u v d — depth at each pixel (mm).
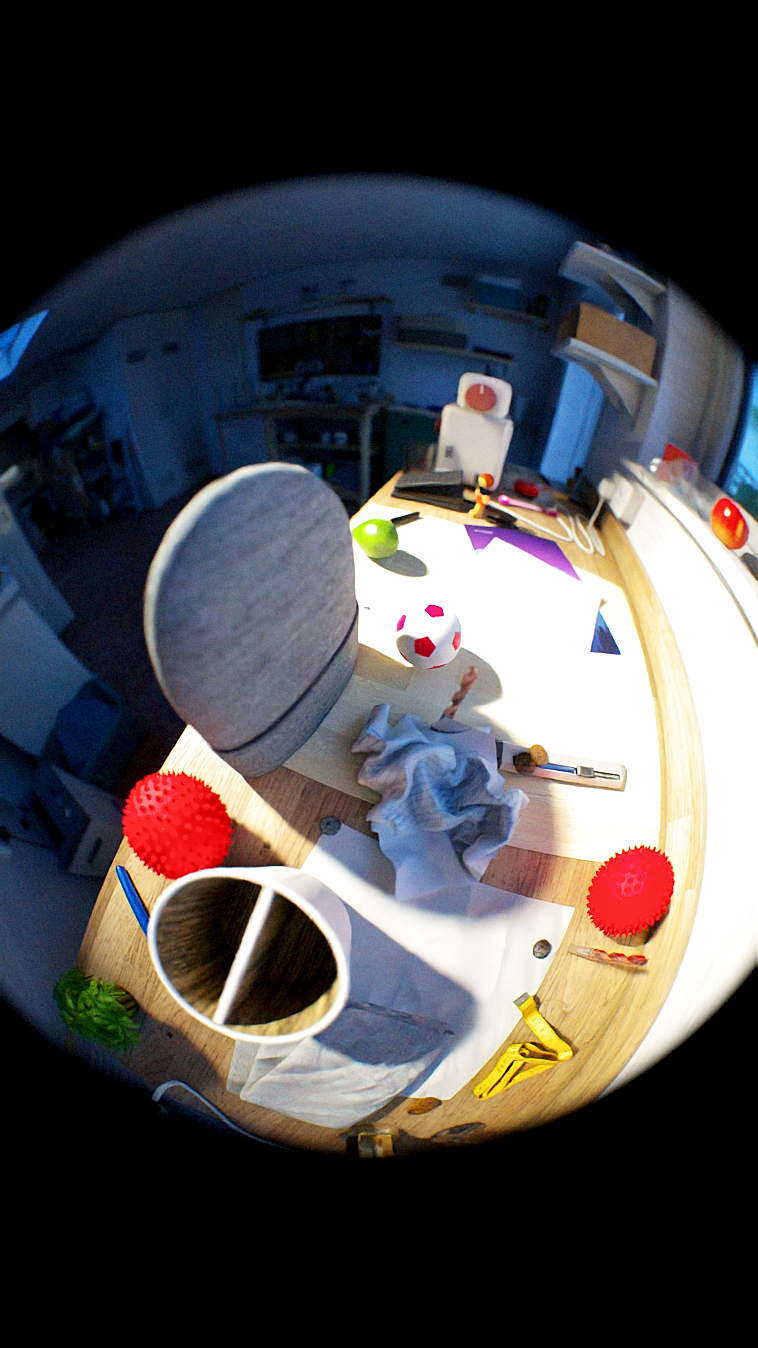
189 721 159
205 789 195
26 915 181
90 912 413
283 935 169
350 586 232
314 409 1696
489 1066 72
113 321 678
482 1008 125
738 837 89
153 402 1782
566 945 151
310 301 1124
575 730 281
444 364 1524
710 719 197
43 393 1035
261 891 190
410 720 278
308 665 212
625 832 208
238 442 2126
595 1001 96
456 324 1055
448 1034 104
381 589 397
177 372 1769
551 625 369
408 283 961
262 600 145
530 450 1833
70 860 437
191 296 935
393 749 230
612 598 423
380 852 219
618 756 260
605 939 143
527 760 250
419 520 515
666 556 336
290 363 1758
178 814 159
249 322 1434
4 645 616
